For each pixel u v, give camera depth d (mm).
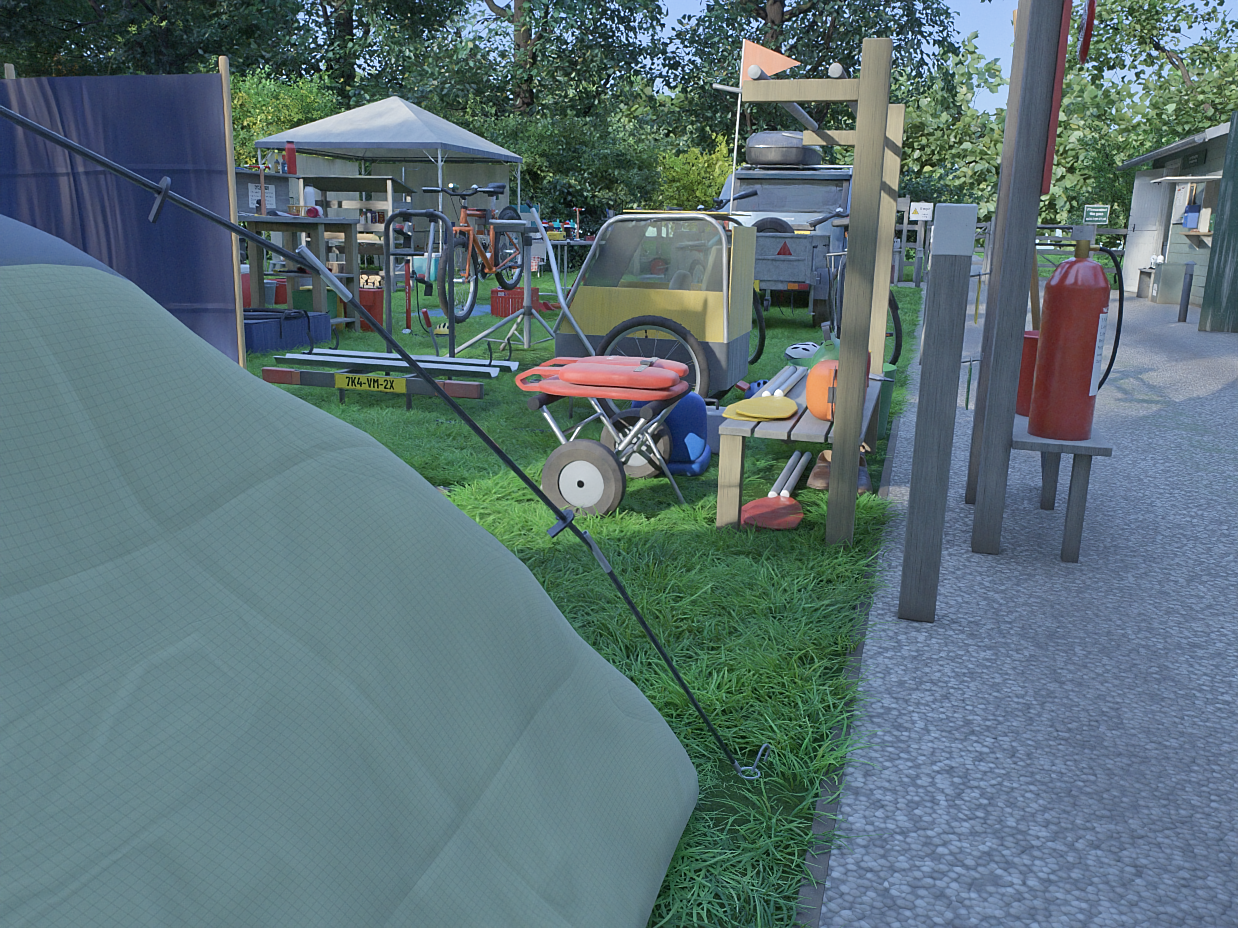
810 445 3984
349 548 995
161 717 769
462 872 976
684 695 1830
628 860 1206
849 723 1751
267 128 19283
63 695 715
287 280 7544
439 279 5754
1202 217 13884
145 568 819
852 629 2204
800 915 1277
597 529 2756
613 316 4223
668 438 3391
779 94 2545
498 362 4806
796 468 3576
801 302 11784
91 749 712
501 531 2750
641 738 1328
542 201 17760
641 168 18289
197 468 897
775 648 1995
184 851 733
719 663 1927
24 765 669
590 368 2987
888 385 4175
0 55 23239
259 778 814
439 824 974
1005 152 3034
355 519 1014
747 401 3045
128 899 683
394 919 878
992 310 3137
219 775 785
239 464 936
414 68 21011
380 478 1063
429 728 1008
